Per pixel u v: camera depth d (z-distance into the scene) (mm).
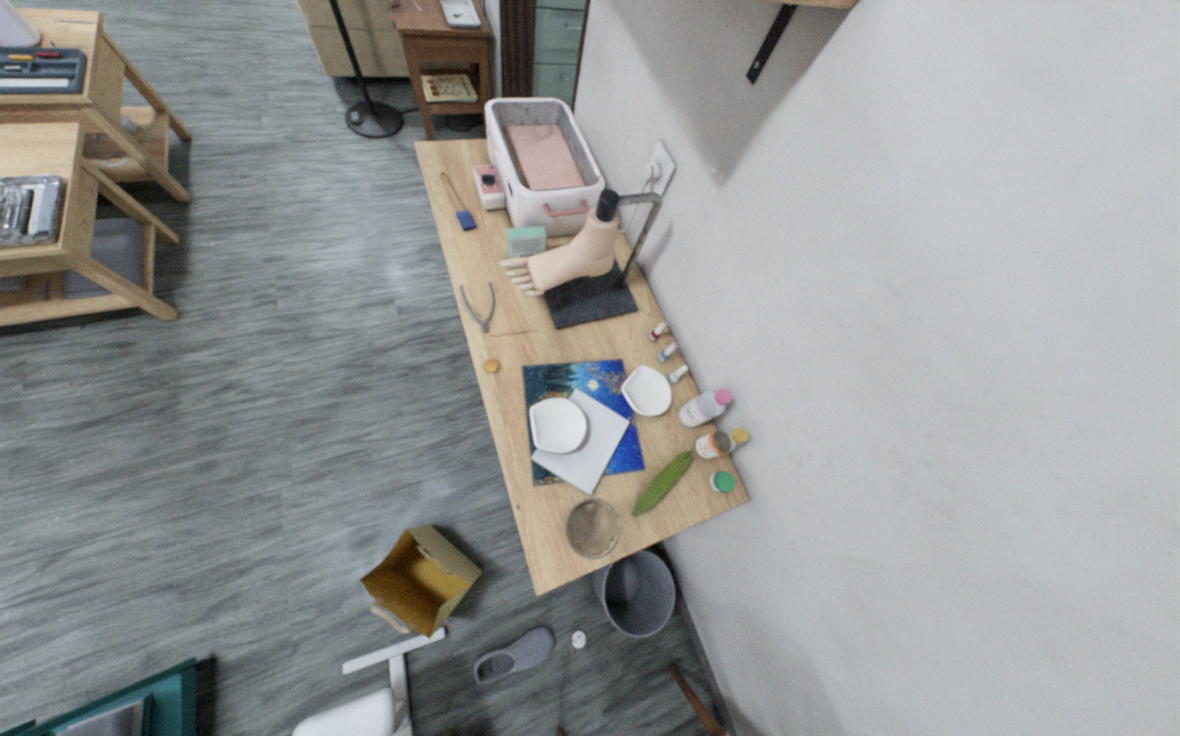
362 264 1632
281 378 1379
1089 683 356
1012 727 428
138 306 1378
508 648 1161
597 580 1195
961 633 454
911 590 500
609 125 941
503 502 1365
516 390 766
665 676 1252
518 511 676
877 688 595
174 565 1111
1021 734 421
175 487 1186
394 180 1852
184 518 1160
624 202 642
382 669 1114
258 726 1015
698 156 671
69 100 1171
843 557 593
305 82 1992
